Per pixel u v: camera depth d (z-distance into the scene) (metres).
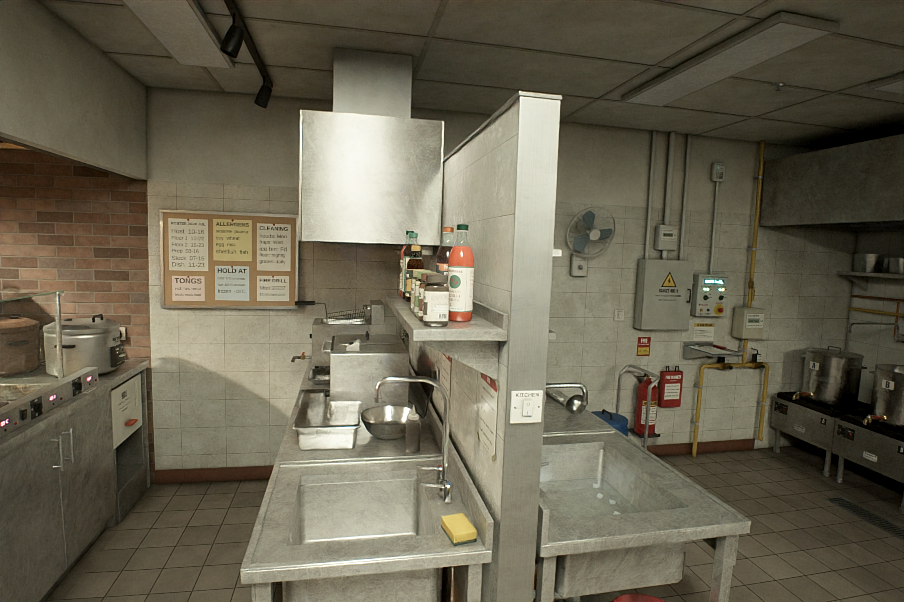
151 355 3.323
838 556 2.779
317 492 1.742
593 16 2.043
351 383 2.290
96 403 2.616
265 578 1.211
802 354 4.404
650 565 1.572
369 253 3.547
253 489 3.391
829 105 3.031
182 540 2.763
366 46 2.442
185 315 3.342
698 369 4.194
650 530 1.433
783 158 3.917
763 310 4.103
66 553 2.308
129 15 2.137
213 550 2.687
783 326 4.329
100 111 2.562
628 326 4.018
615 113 3.455
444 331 1.259
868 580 2.559
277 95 3.295
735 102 3.081
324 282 3.505
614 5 1.942
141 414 3.251
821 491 3.589
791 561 2.732
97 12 2.107
